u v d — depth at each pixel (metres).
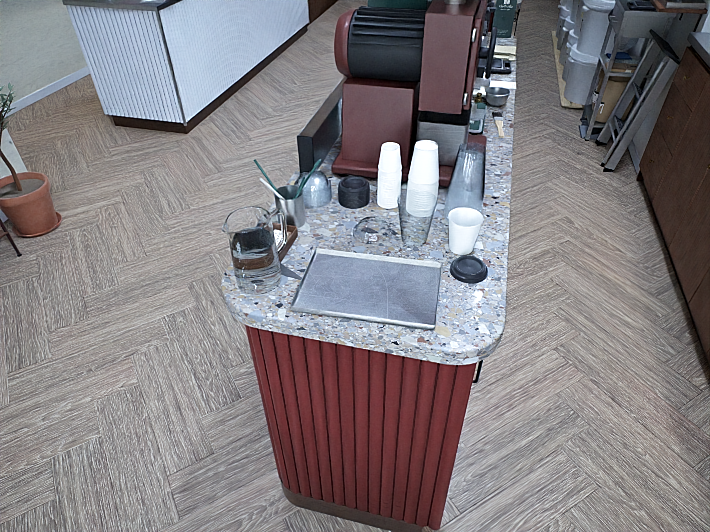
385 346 0.993
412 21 1.243
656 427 1.890
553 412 1.941
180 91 3.678
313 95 4.454
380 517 1.563
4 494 1.717
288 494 1.646
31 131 3.916
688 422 1.905
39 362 2.153
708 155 2.284
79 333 2.280
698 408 1.952
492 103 1.832
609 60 3.365
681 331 2.259
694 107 2.522
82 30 3.516
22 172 2.862
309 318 1.023
